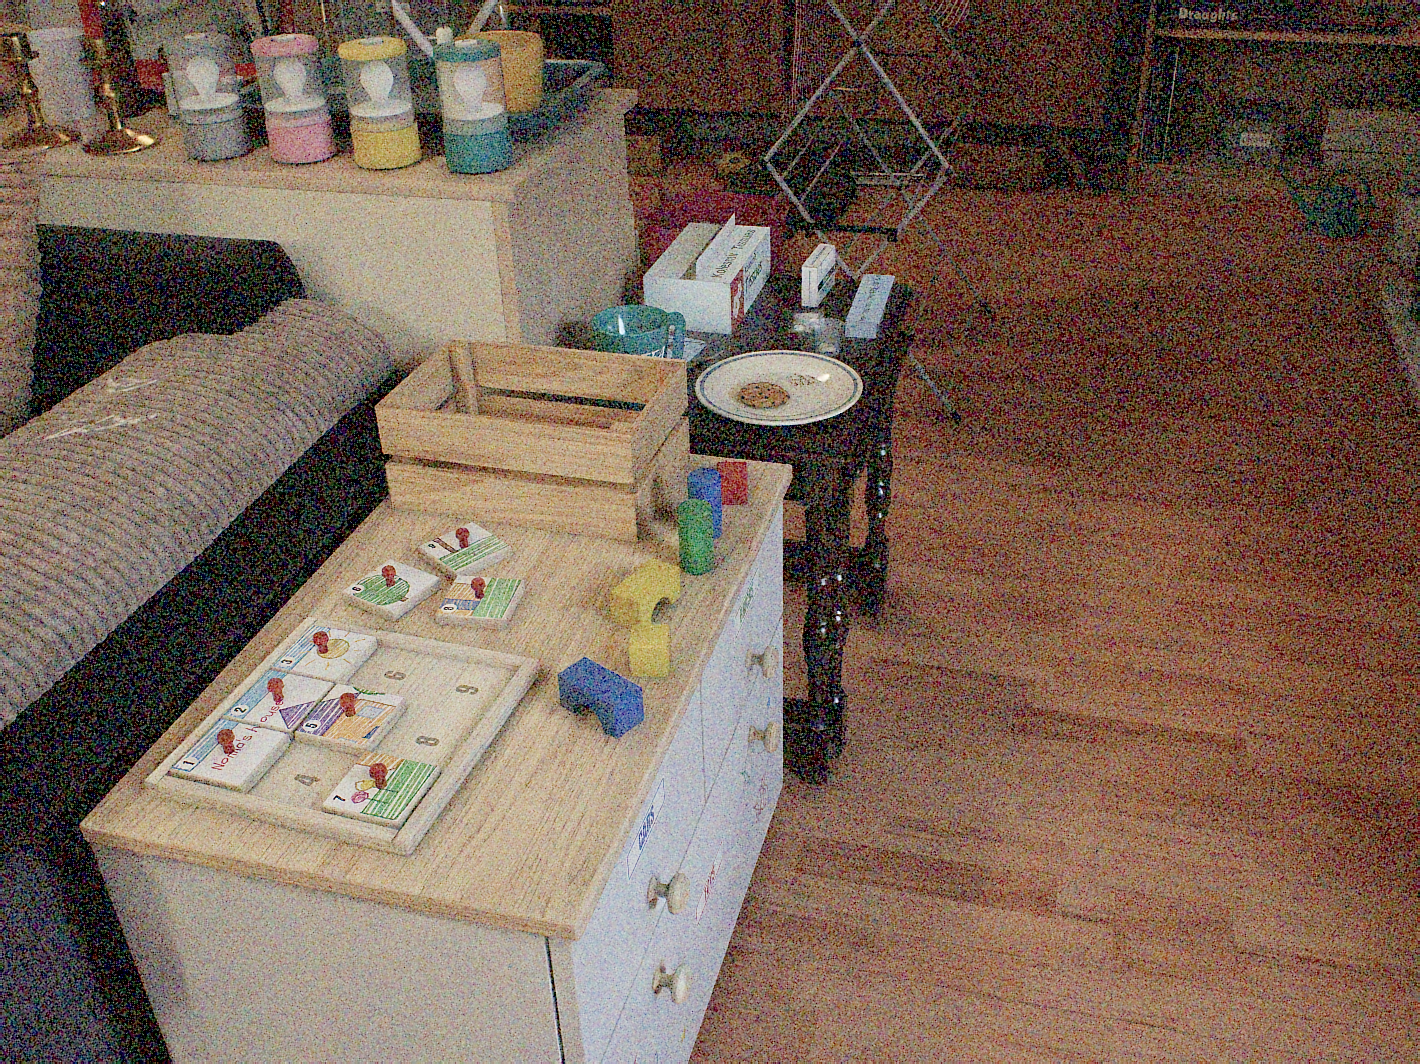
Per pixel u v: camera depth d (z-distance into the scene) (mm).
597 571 1302
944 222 3618
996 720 1872
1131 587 2138
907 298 1872
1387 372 2774
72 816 1126
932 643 2027
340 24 4467
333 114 1585
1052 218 3624
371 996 1045
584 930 943
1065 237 3497
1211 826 1687
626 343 1511
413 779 1030
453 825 1013
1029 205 3720
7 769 986
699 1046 1432
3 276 1331
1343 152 3601
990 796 1744
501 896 951
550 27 4302
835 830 1700
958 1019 1452
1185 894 1593
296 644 1182
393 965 1017
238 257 1408
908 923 1568
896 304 1832
